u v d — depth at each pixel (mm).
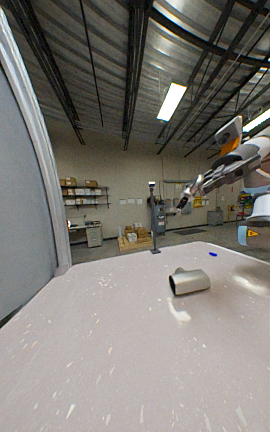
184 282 317
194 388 186
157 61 2354
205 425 168
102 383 195
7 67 440
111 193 3977
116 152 3930
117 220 4124
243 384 194
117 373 200
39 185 465
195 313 275
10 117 414
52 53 2279
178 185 4909
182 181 4848
